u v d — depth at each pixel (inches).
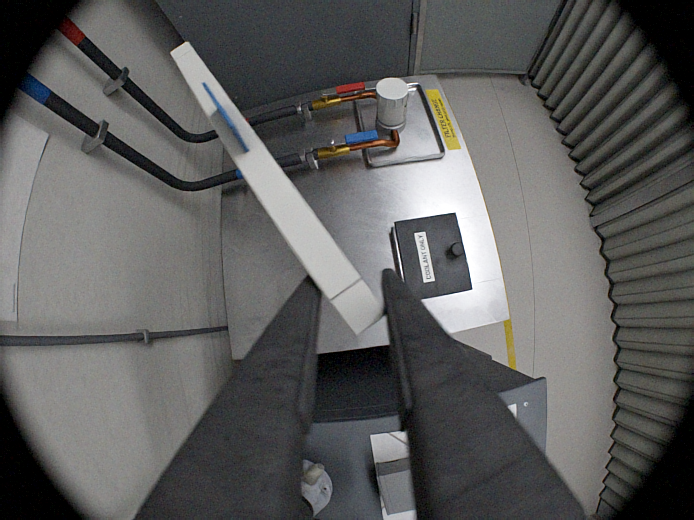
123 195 16.66
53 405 7.51
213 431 2.16
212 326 27.28
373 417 16.81
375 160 23.06
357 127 24.05
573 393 45.98
